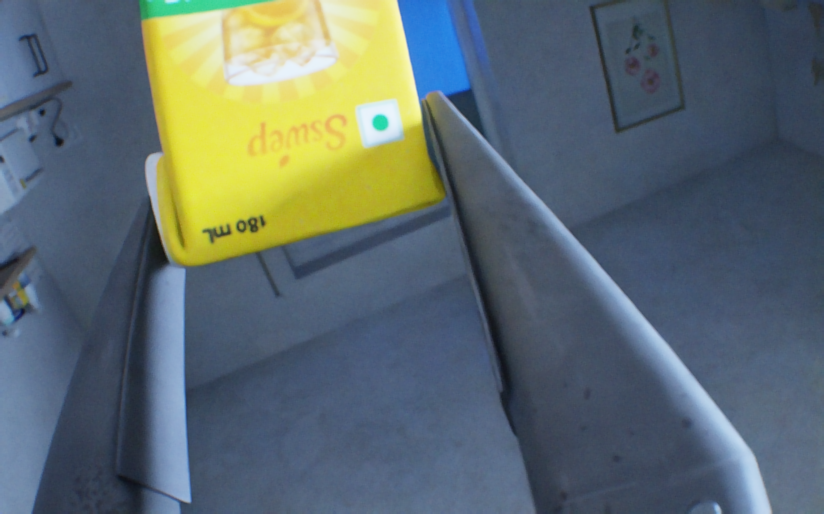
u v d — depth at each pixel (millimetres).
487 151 107
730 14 2823
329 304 2888
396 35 112
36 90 1704
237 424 2507
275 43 104
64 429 95
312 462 2180
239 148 104
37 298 2174
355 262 2834
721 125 3124
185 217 103
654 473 66
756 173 3006
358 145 112
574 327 81
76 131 2163
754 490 62
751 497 62
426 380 2412
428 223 2880
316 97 108
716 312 2190
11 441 1585
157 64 97
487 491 1835
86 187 2289
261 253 2675
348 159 112
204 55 99
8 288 1644
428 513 1825
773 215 2610
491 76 2656
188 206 103
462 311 2756
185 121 100
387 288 2943
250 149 105
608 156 2988
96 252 2423
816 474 1410
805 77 2809
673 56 2832
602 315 81
